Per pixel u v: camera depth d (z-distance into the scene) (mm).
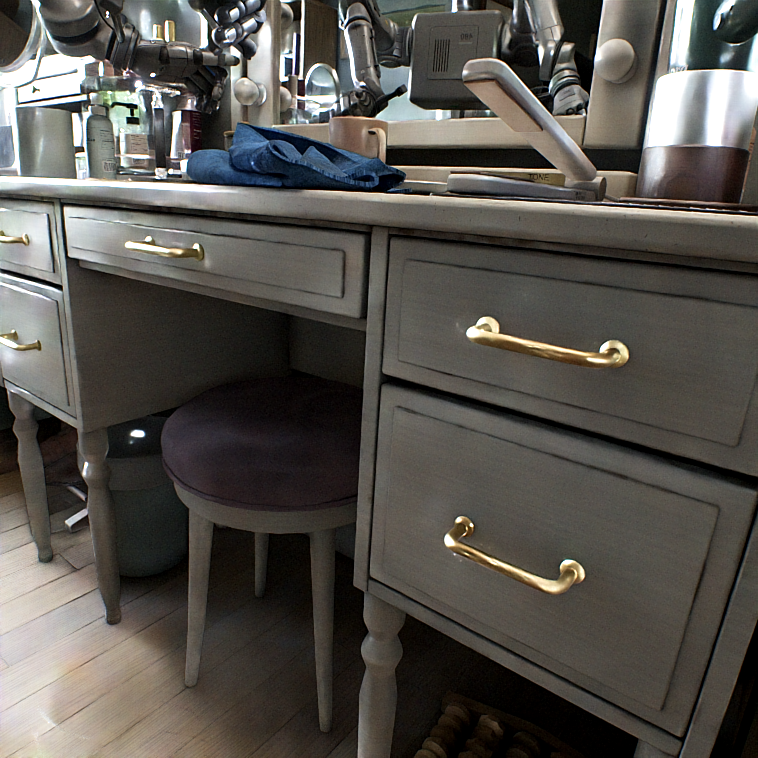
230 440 715
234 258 569
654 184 549
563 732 855
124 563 1129
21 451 1085
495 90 401
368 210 437
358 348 1081
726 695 369
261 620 1051
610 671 413
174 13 1249
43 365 907
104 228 707
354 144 752
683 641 379
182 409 812
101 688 884
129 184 627
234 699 881
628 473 379
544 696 919
